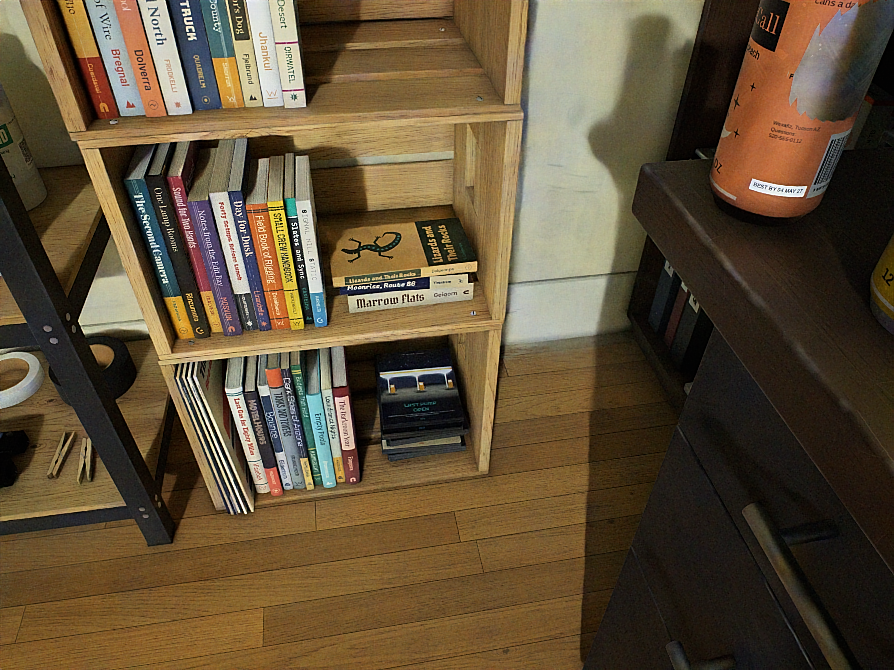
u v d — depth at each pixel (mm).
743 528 434
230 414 989
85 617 919
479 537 1028
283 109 670
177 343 842
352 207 1075
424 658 887
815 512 360
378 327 871
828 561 353
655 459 1147
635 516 1059
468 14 806
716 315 332
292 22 620
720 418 449
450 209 1100
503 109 690
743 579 440
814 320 287
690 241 349
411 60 783
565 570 987
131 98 645
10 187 625
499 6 662
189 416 883
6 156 803
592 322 1364
